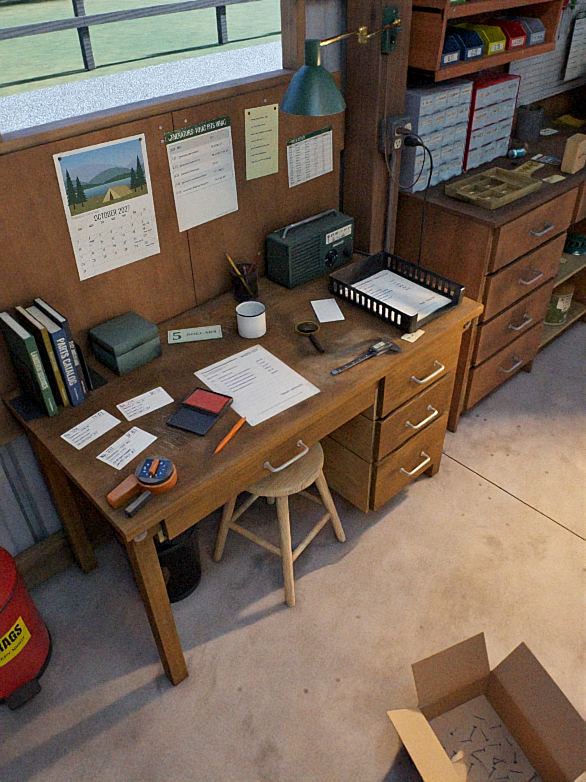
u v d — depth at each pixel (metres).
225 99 1.716
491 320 2.321
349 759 1.620
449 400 2.103
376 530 2.212
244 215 1.951
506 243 2.124
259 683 1.788
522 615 1.934
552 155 2.531
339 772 1.596
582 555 2.102
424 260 2.306
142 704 1.747
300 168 2.021
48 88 7.941
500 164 2.455
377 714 1.710
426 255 2.289
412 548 2.147
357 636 1.896
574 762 1.445
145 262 1.777
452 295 1.962
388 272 2.106
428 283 2.063
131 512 1.300
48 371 1.569
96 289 1.706
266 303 1.987
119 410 1.592
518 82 2.372
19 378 1.621
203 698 1.757
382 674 1.800
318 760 1.620
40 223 1.515
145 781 1.588
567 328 3.152
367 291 2.009
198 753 1.640
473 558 2.107
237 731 1.684
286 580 1.936
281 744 1.654
